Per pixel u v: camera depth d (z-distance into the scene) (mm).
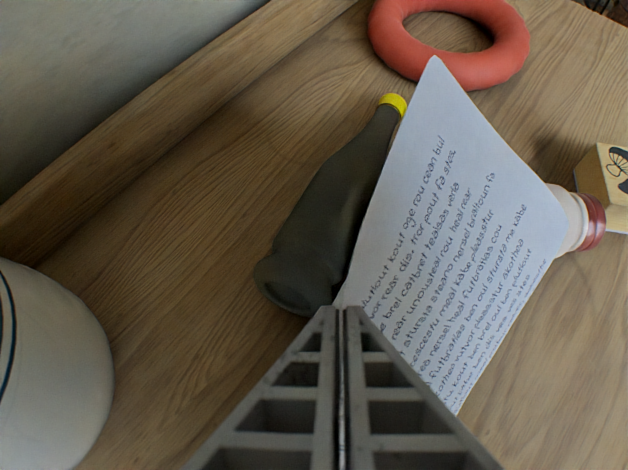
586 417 212
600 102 325
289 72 345
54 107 245
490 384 223
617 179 246
